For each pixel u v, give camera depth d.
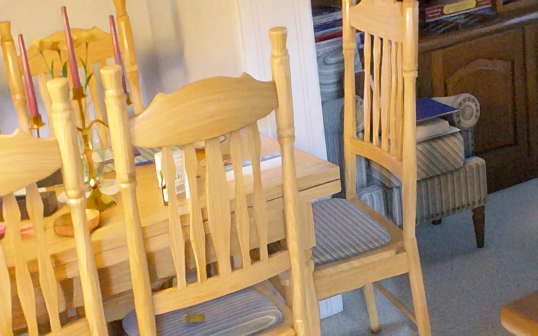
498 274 4.028
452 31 4.571
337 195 4.235
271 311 2.683
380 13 3.188
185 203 2.630
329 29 4.556
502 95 4.811
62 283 2.530
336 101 4.066
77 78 2.606
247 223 2.454
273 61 2.386
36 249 2.459
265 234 2.497
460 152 4.129
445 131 4.090
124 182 2.279
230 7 3.508
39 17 4.257
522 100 4.873
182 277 2.418
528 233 4.384
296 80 3.623
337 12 4.559
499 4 4.916
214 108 2.309
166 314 2.746
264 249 2.509
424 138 4.066
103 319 2.346
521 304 1.519
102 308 2.340
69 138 2.173
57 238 2.514
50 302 2.263
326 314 3.884
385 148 3.255
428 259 4.276
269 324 2.652
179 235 2.380
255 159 2.419
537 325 1.453
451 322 3.692
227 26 3.620
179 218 2.367
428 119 4.160
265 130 3.604
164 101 2.259
